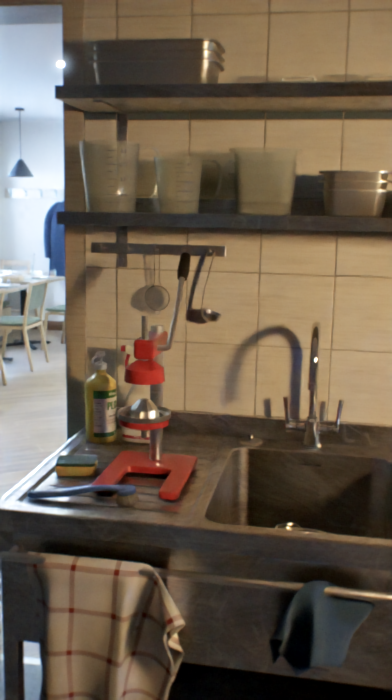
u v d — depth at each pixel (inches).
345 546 56.68
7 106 301.46
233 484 78.93
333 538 57.35
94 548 60.87
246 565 58.69
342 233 78.07
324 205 71.68
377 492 77.18
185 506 63.72
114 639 58.11
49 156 352.57
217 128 78.53
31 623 63.20
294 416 82.44
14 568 62.57
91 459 71.15
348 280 78.80
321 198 77.86
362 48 74.57
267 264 80.05
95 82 80.02
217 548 58.63
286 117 77.05
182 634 60.77
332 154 76.86
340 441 80.84
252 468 79.56
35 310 362.19
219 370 83.09
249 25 76.14
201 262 81.33
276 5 75.33
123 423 65.87
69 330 85.19
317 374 70.84
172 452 77.87
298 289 79.92
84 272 83.67
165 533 59.22
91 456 72.01
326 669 58.99
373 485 77.36
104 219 71.98
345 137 76.35
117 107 76.00
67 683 59.55
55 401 231.70
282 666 59.64
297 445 80.23
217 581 56.82
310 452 78.24
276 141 77.65
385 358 79.52
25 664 98.01
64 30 79.36
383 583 56.89
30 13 83.34
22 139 353.53
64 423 208.19
